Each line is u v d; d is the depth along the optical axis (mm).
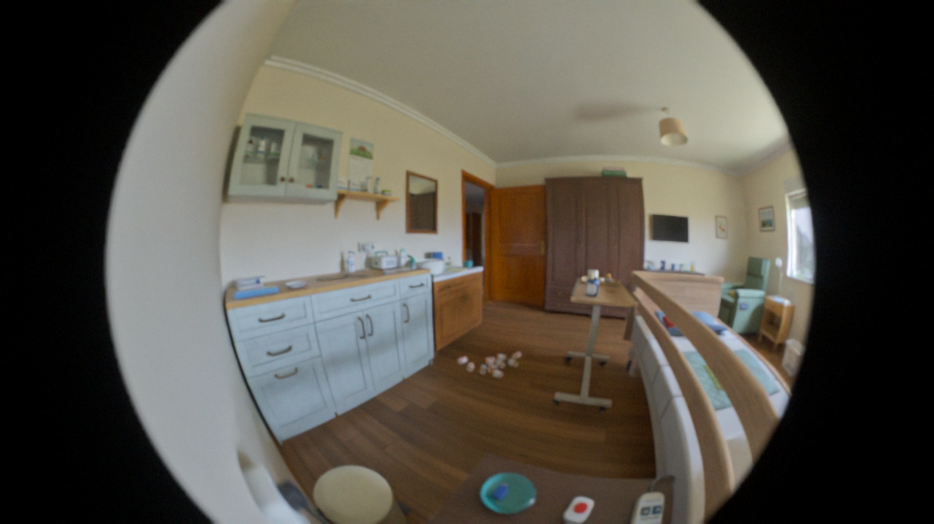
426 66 1322
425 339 1777
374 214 1870
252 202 963
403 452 887
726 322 1296
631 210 2385
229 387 274
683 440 275
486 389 1506
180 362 71
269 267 1120
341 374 1111
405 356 1571
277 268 1172
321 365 997
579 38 804
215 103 136
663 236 2483
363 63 1155
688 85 665
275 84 836
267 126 799
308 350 939
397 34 905
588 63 1048
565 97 1625
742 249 1497
